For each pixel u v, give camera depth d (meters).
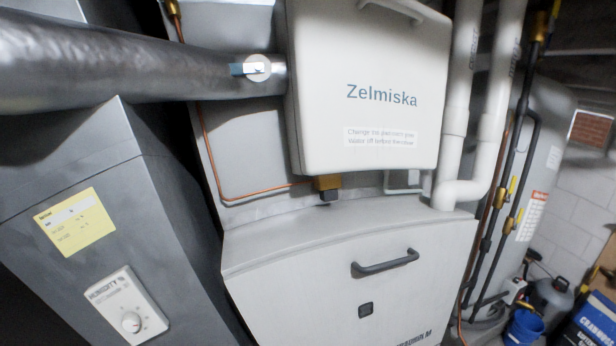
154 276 0.214
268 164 0.321
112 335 0.208
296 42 0.127
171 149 0.194
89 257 0.134
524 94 0.276
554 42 0.329
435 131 0.321
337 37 0.137
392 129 0.289
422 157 0.358
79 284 0.138
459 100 0.310
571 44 0.294
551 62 0.527
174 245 0.210
